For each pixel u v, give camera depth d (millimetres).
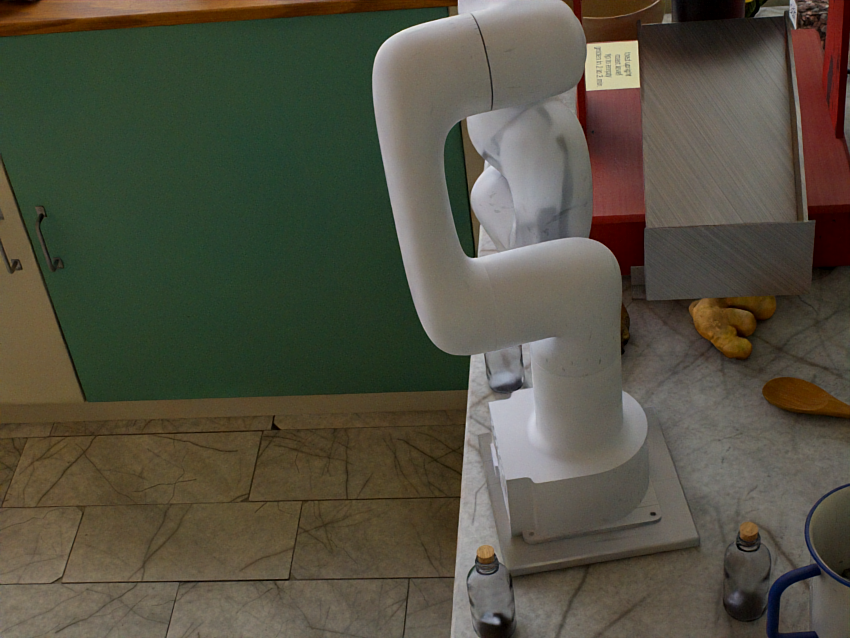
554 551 1371
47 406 2822
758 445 1461
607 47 1878
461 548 1405
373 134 2333
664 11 1968
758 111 1564
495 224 1398
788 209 1534
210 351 2658
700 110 1573
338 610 2422
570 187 1326
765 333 1583
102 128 2366
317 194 2417
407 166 1186
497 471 1429
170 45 2258
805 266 1487
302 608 2434
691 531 1370
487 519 1429
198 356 2669
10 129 2381
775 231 1462
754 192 1543
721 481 1431
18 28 2244
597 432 1336
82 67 2295
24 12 2263
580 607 1336
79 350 2682
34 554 2595
